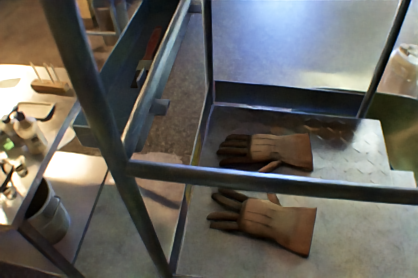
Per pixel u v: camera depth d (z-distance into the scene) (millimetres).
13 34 3211
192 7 686
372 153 947
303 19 3267
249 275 731
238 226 790
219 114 1051
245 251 769
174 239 699
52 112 1276
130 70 628
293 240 769
